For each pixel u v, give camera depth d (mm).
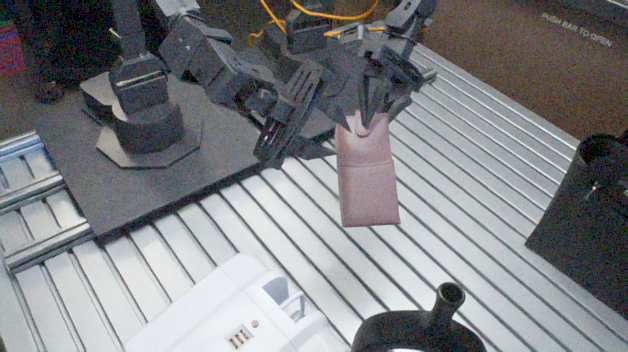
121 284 795
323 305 781
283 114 612
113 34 807
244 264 639
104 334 720
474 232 912
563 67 1263
